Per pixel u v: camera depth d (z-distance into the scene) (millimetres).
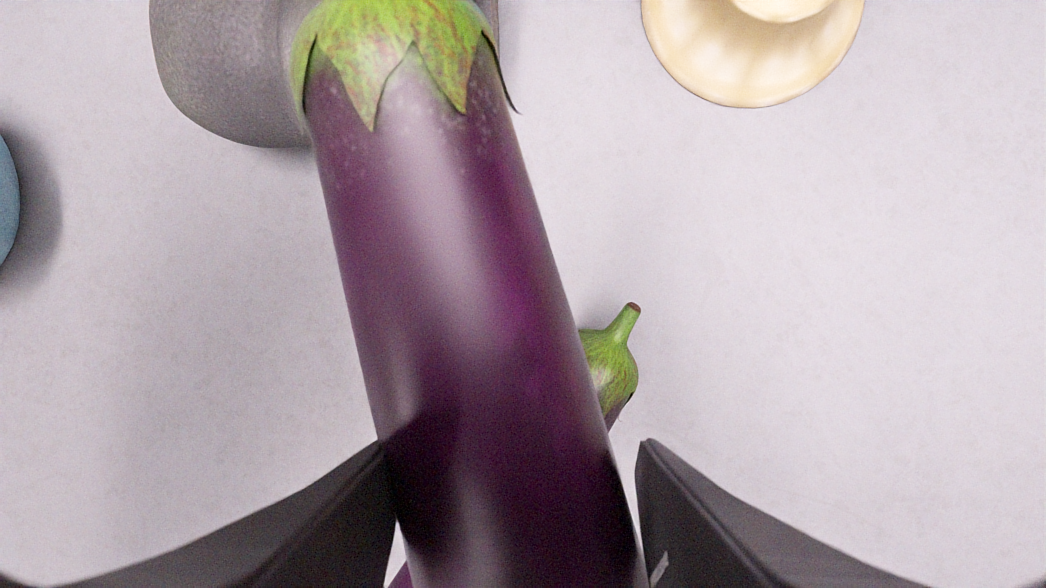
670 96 295
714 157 294
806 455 293
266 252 309
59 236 317
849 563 80
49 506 319
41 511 320
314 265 308
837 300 291
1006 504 287
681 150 295
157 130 312
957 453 288
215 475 313
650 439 140
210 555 79
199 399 313
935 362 288
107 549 317
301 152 308
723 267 294
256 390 311
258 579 75
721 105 293
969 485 288
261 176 309
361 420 307
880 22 288
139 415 315
